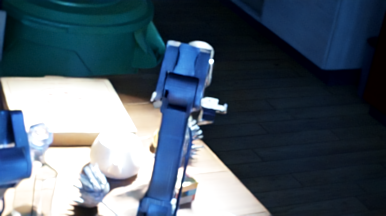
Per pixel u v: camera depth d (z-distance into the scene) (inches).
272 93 182.44
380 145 169.19
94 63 124.66
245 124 167.61
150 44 133.84
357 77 193.36
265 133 165.64
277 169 154.04
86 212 78.66
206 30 208.29
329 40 185.06
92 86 98.05
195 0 226.08
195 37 203.15
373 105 175.53
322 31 186.64
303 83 189.85
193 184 82.37
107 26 122.47
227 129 164.52
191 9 219.54
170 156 69.33
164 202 70.63
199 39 202.45
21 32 123.39
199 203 83.18
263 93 181.69
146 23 128.21
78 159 86.66
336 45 186.43
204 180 87.12
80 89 96.88
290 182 150.69
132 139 86.54
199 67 67.76
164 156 69.40
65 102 93.51
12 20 123.86
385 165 162.07
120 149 83.14
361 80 187.04
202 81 67.42
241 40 206.34
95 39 122.89
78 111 92.18
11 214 76.34
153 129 94.89
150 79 178.58
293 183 150.55
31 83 96.18
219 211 82.50
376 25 188.91
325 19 185.48
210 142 158.85
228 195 85.34
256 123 168.77
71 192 81.16
